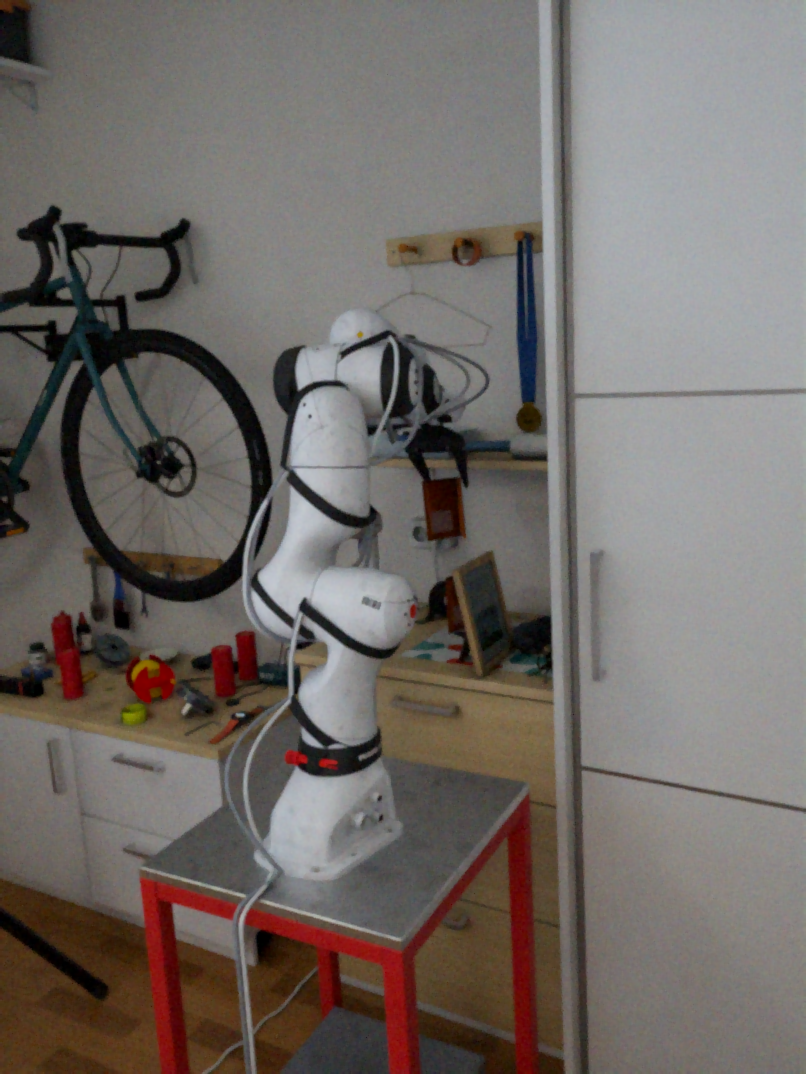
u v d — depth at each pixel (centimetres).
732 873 150.1
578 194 140.0
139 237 246.3
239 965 121.2
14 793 254.1
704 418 137.7
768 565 137.5
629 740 154.0
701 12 127.4
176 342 224.0
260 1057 201.4
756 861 147.7
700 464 139.3
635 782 155.0
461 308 216.0
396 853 130.9
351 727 131.9
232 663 243.9
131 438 275.7
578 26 135.4
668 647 147.5
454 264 214.6
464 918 194.2
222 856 132.8
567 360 145.9
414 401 135.9
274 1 223.6
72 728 236.8
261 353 246.4
